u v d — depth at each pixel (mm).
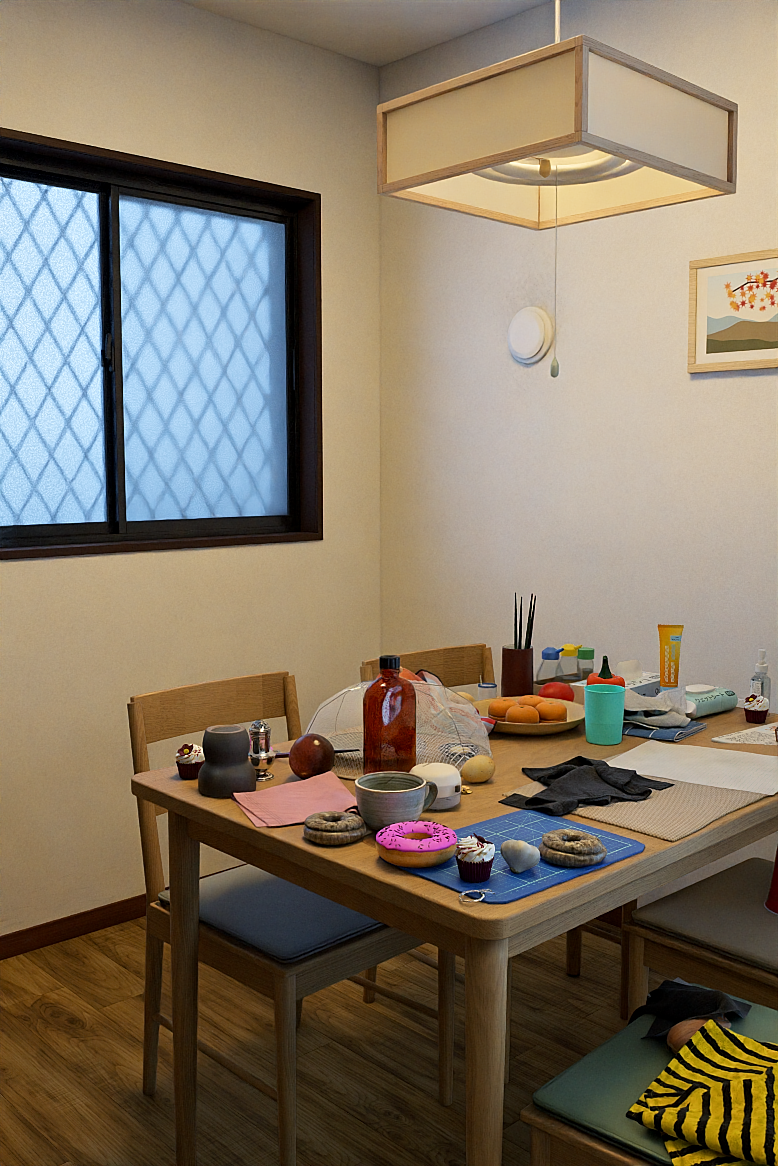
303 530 3288
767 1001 1700
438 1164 1876
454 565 3200
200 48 2840
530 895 1284
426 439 3243
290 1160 1770
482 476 3093
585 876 1343
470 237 3054
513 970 2616
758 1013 1521
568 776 1691
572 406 2846
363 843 1465
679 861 1583
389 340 3324
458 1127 1984
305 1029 2340
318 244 3152
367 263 3295
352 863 1390
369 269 3303
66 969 2617
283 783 1744
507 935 1228
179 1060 1820
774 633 2483
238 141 2945
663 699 2201
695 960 1797
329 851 1434
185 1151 1841
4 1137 1945
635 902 2343
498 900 1261
